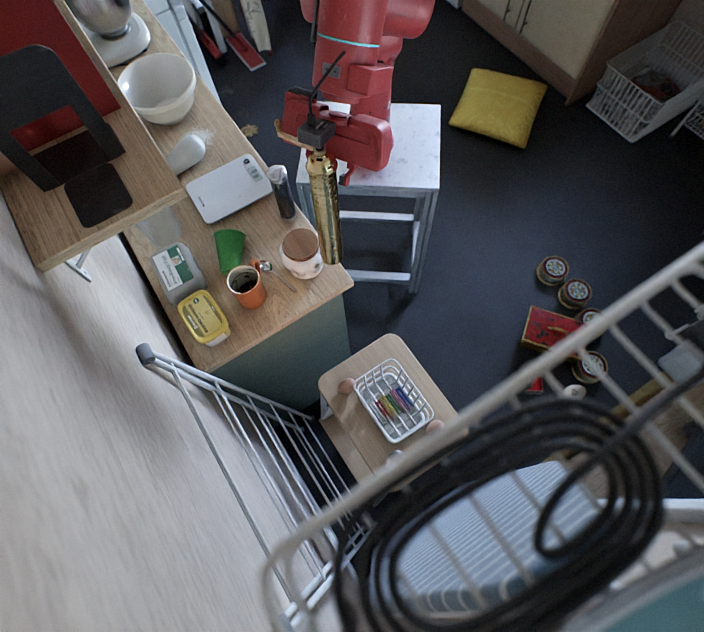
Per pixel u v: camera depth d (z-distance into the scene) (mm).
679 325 2005
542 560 344
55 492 353
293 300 1147
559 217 2249
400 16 718
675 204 2243
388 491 246
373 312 2104
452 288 2130
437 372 1981
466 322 2062
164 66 1378
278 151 2501
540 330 1912
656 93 2463
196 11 2769
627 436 242
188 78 1368
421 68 2690
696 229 2184
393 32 748
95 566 346
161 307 1240
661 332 1997
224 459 911
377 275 2020
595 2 2084
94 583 334
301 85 2686
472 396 1933
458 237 2234
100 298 760
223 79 2739
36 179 593
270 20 2923
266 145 2522
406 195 1457
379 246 2237
